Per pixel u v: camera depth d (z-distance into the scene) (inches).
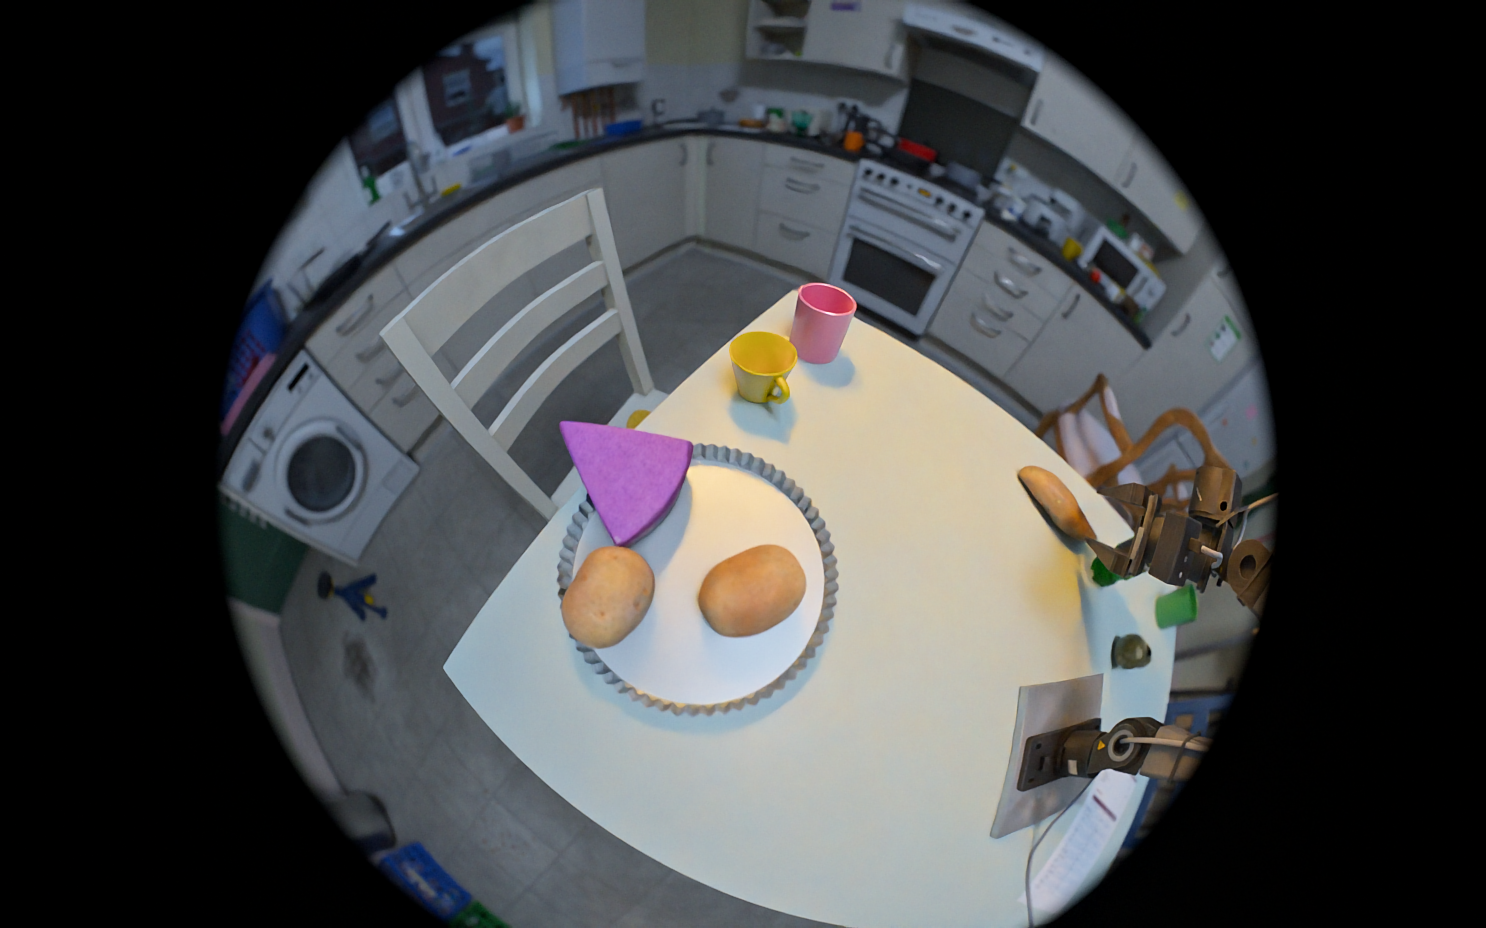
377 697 25.88
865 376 19.07
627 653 11.62
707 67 43.14
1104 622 12.71
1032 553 14.67
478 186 29.35
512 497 44.58
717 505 14.66
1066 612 13.11
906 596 13.42
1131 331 29.19
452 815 20.58
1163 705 8.92
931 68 25.22
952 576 13.92
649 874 22.77
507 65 19.09
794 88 43.10
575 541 13.17
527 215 36.37
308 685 20.03
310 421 19.89
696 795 9.29
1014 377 54.92
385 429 33.92
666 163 49.96
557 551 13.17
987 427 18.42
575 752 9.53
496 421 17.96
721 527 14.23
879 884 7.01
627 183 47.20
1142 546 8.27
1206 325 15.11
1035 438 18.66
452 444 47.73
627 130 43.89
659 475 12.37
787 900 6.80
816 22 21.17
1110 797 6.62
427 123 17.74
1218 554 3.41
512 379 54.99
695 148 51.79
